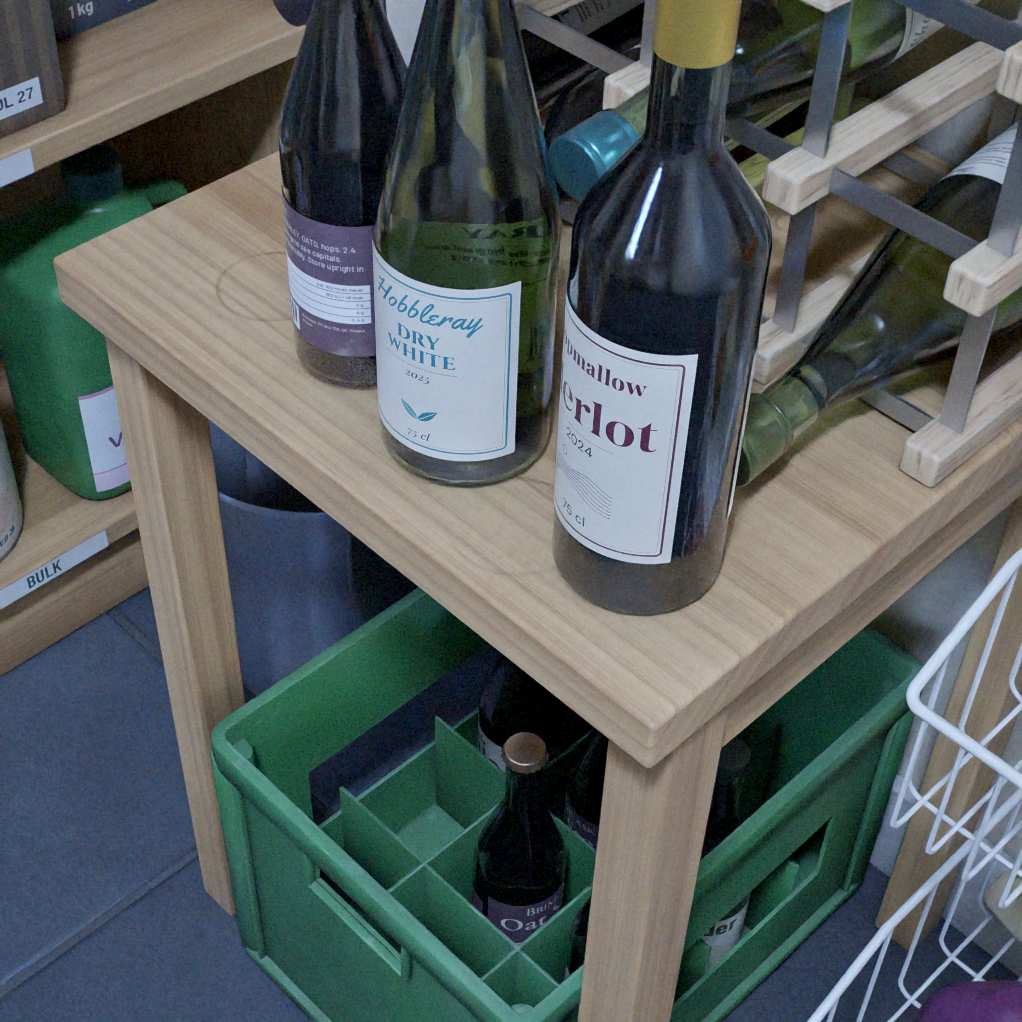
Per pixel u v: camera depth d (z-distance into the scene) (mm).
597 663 709
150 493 1012
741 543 761
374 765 1434
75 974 1288
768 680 786
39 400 1421
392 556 779
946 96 812
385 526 769
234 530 1305
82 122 1211
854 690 1231
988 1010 988
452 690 1494
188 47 1286
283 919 1203
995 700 1103
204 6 1331
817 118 756
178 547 1037
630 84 807
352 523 792
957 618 1181
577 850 1247
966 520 872
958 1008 998
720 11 553
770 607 734
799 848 1371
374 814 1326
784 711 1307
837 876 1306
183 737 1191
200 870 1356
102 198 1342
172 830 1382
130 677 1494
